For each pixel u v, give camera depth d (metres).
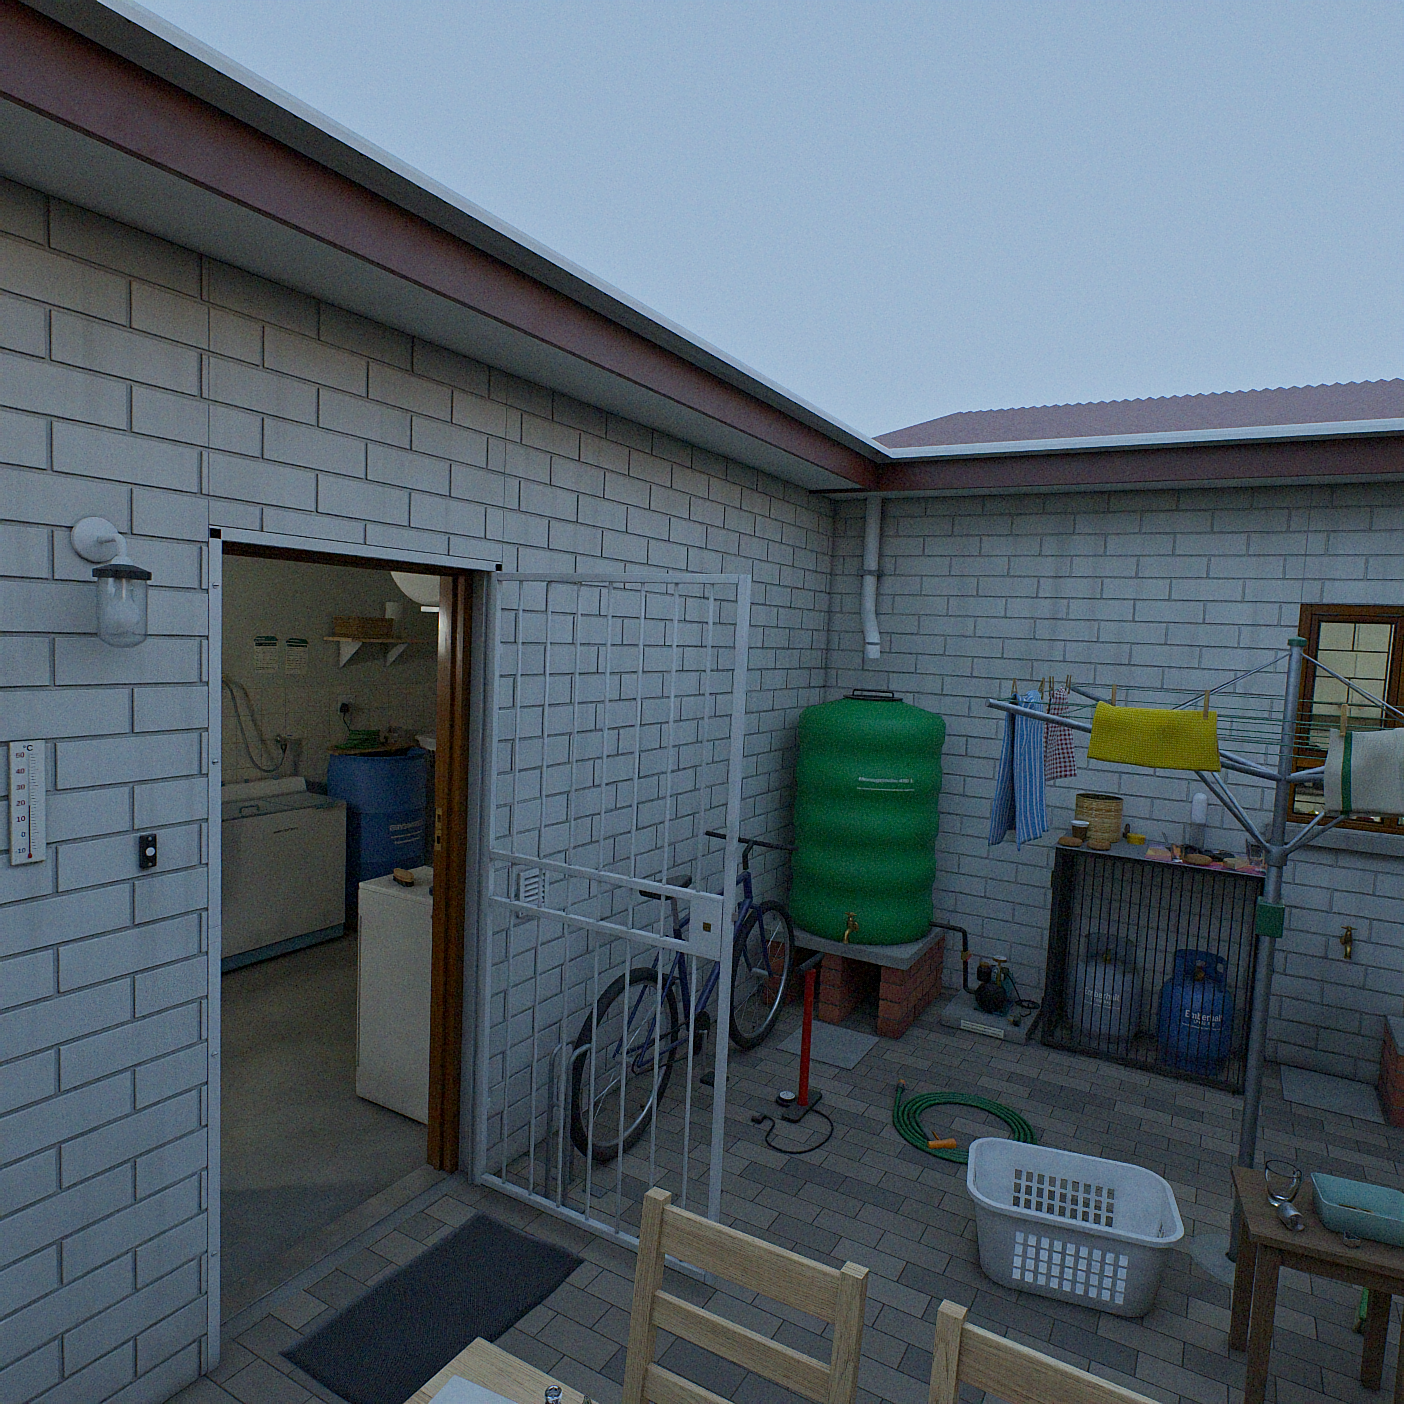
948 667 4.926
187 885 2.111
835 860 4.444
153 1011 2.067
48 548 1.817
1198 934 3.984
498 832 3.002
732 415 3.354
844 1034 4.346
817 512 5.007
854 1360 1.381
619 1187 2.736
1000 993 4.490
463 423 2.726
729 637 4.249
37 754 1.814
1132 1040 4.442
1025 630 4.721
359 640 5.541
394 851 5.487
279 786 5.290
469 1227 2.842
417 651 6.267
